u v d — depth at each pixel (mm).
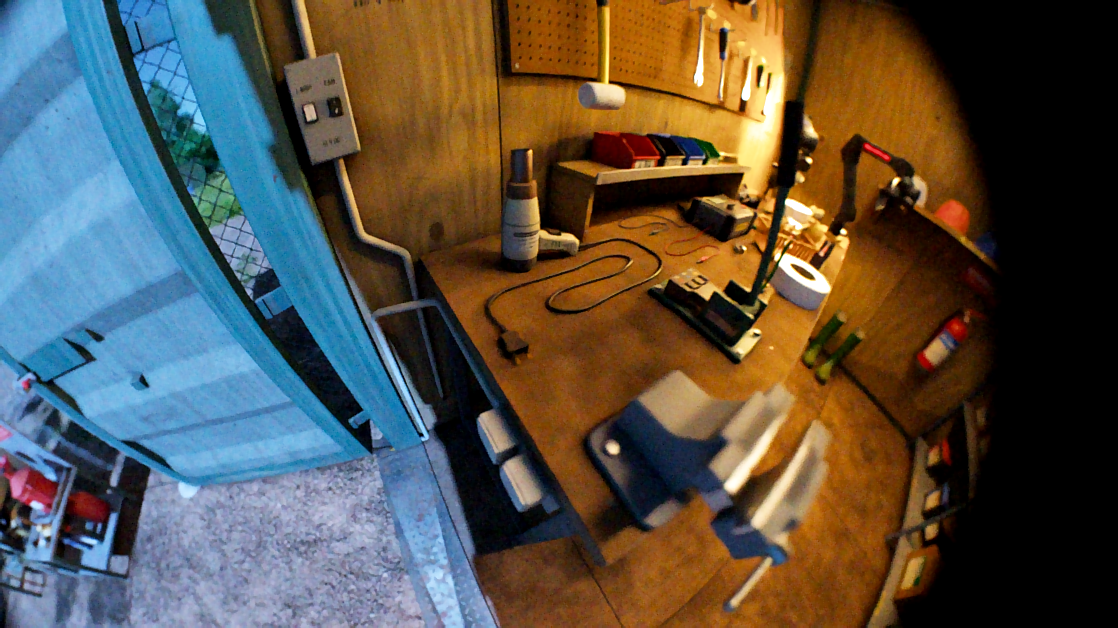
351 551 842
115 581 518
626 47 424
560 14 354
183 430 740
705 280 397
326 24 286
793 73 596
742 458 129
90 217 274
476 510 940
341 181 451
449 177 541
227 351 607
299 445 956
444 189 555
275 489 1032
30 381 329
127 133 233
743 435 140
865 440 566
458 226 624
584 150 602
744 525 103
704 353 335
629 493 217
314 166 430
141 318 463
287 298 616
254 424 838
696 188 862
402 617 658
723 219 546
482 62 406
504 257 533
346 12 283
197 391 621
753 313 296
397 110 421
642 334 383
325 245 497
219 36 214
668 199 810
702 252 538
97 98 172
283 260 479
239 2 195
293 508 969
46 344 332
